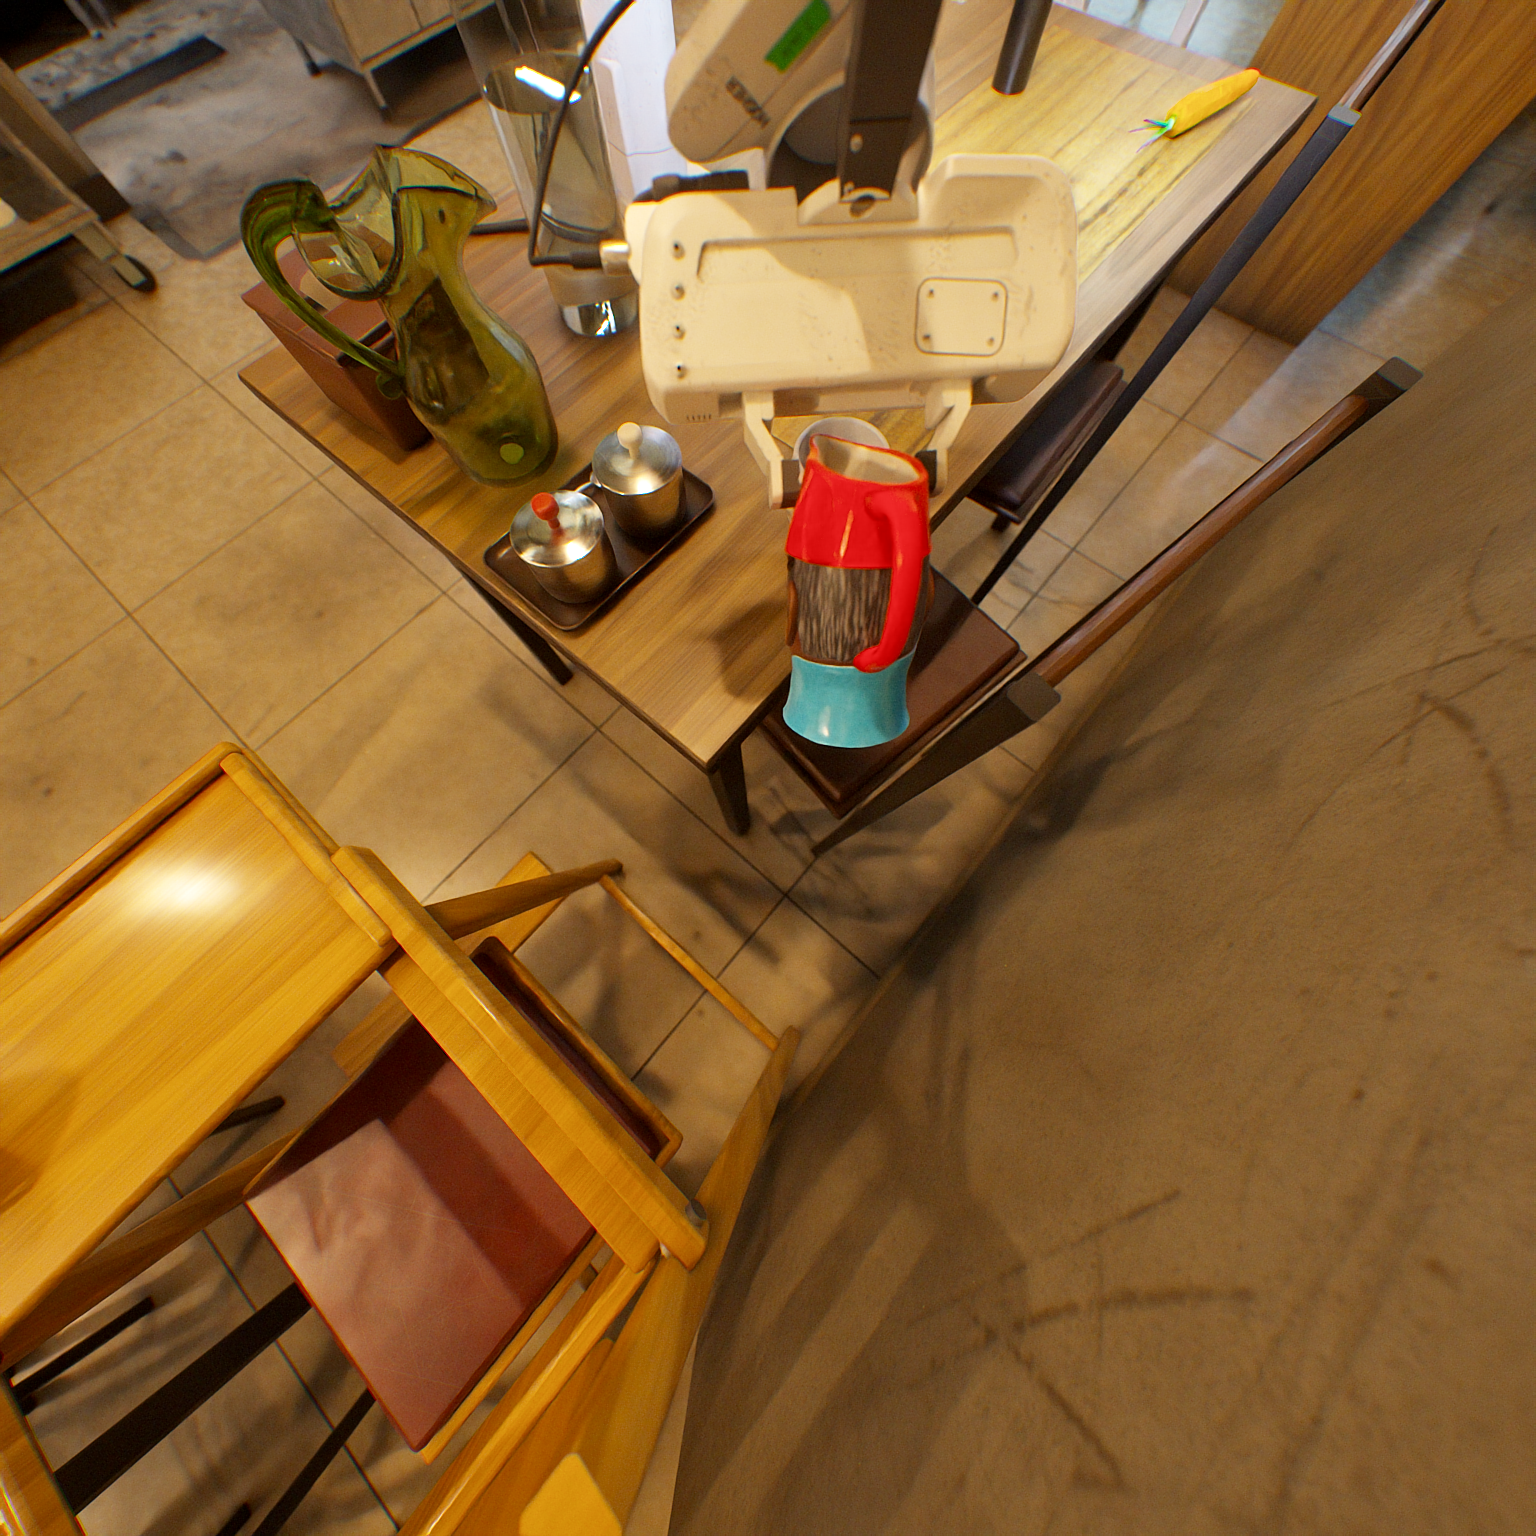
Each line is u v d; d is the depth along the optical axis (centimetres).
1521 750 28.0
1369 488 68.8
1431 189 116.5
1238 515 29.5
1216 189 57.9
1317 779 39.3
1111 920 48.9
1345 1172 21.8
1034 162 20.1
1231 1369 20.5
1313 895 32.5
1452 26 102.4
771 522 45.8
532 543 38.1
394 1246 44.4
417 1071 48.3
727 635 42.5
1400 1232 19.3
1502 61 101.7
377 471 48.4
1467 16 100.9
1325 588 59.5
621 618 43.2
